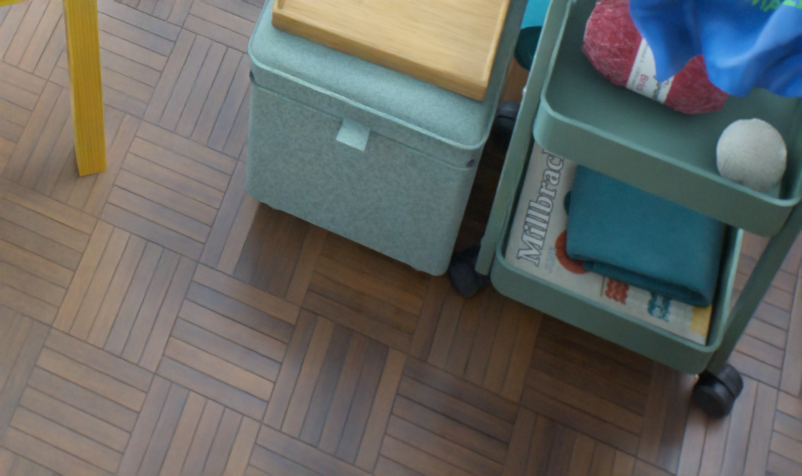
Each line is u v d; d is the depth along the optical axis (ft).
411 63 6.081
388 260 7.086
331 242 7.126
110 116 7.445
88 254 7.071
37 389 6.742
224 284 7.007
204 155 7.345
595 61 5.973
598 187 6.845
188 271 7.037
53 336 6.866
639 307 6.677
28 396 6.725
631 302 6.687
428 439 6.664
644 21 4.921
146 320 6.912
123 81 7.547
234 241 7.118
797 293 7.055
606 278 6.742
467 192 6.549
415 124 6.136
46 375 6.775
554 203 6.922
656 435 6.702
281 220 7.178
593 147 5.778
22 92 7.504
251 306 6.958
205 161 7.329
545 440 6.676
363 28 6.241
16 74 7.556
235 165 7.321
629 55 5.862
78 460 6.587
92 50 6.588
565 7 5.439
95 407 6.705
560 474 6.604
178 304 6.954
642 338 6.513
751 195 5.590
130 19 7.734
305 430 6.671
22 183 7.251
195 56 7.629
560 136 5.812
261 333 6.891
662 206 6.791
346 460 6.609
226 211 7.195
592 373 6.834
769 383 6.835
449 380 6.800
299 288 7.005
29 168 7.292
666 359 6.547
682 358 6.493
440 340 6.894
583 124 5.716
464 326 6.930
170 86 7.537
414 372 6.815
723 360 6.526
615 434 6.698
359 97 6.179
